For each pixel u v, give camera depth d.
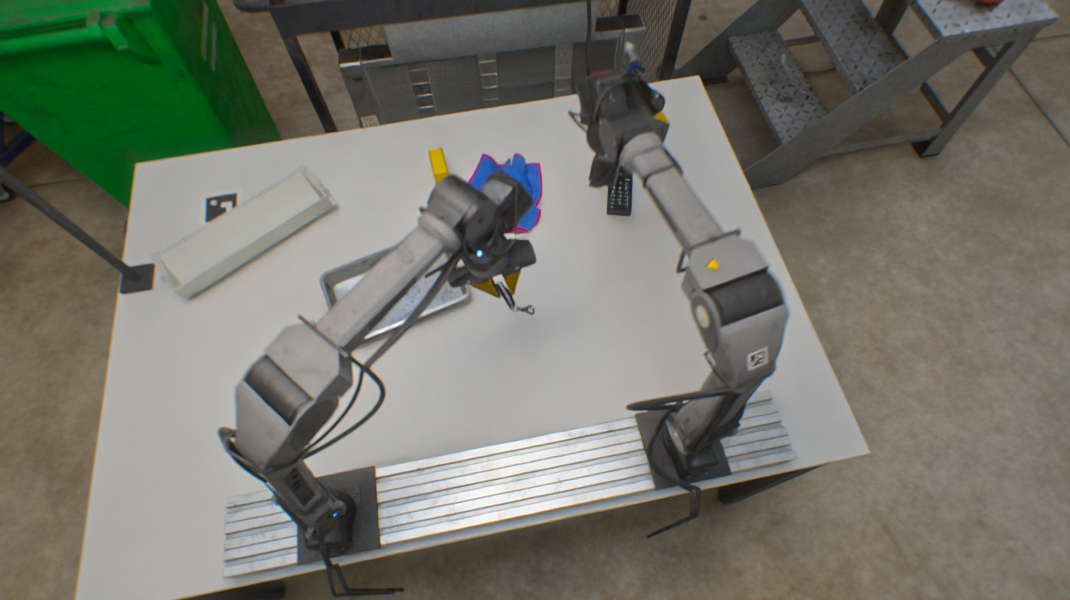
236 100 1.765
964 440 1.699
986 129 2.225
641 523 1.613
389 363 1.078
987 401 1.750
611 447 0.962
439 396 1.048
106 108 1.465
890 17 2.248
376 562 1.580
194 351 1.095
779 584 1.539
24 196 0.903
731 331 0.596
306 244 1.198
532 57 1.420
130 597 0.910
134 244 1.206
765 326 0.605
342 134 1.331
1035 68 2.364
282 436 0.565
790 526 1.603
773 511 1.621
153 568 0.928
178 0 1.446
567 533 1.604
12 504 1.664
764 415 0.982
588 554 1.580
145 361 1.088
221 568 0.927
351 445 1.011
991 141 2.198
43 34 1.206
